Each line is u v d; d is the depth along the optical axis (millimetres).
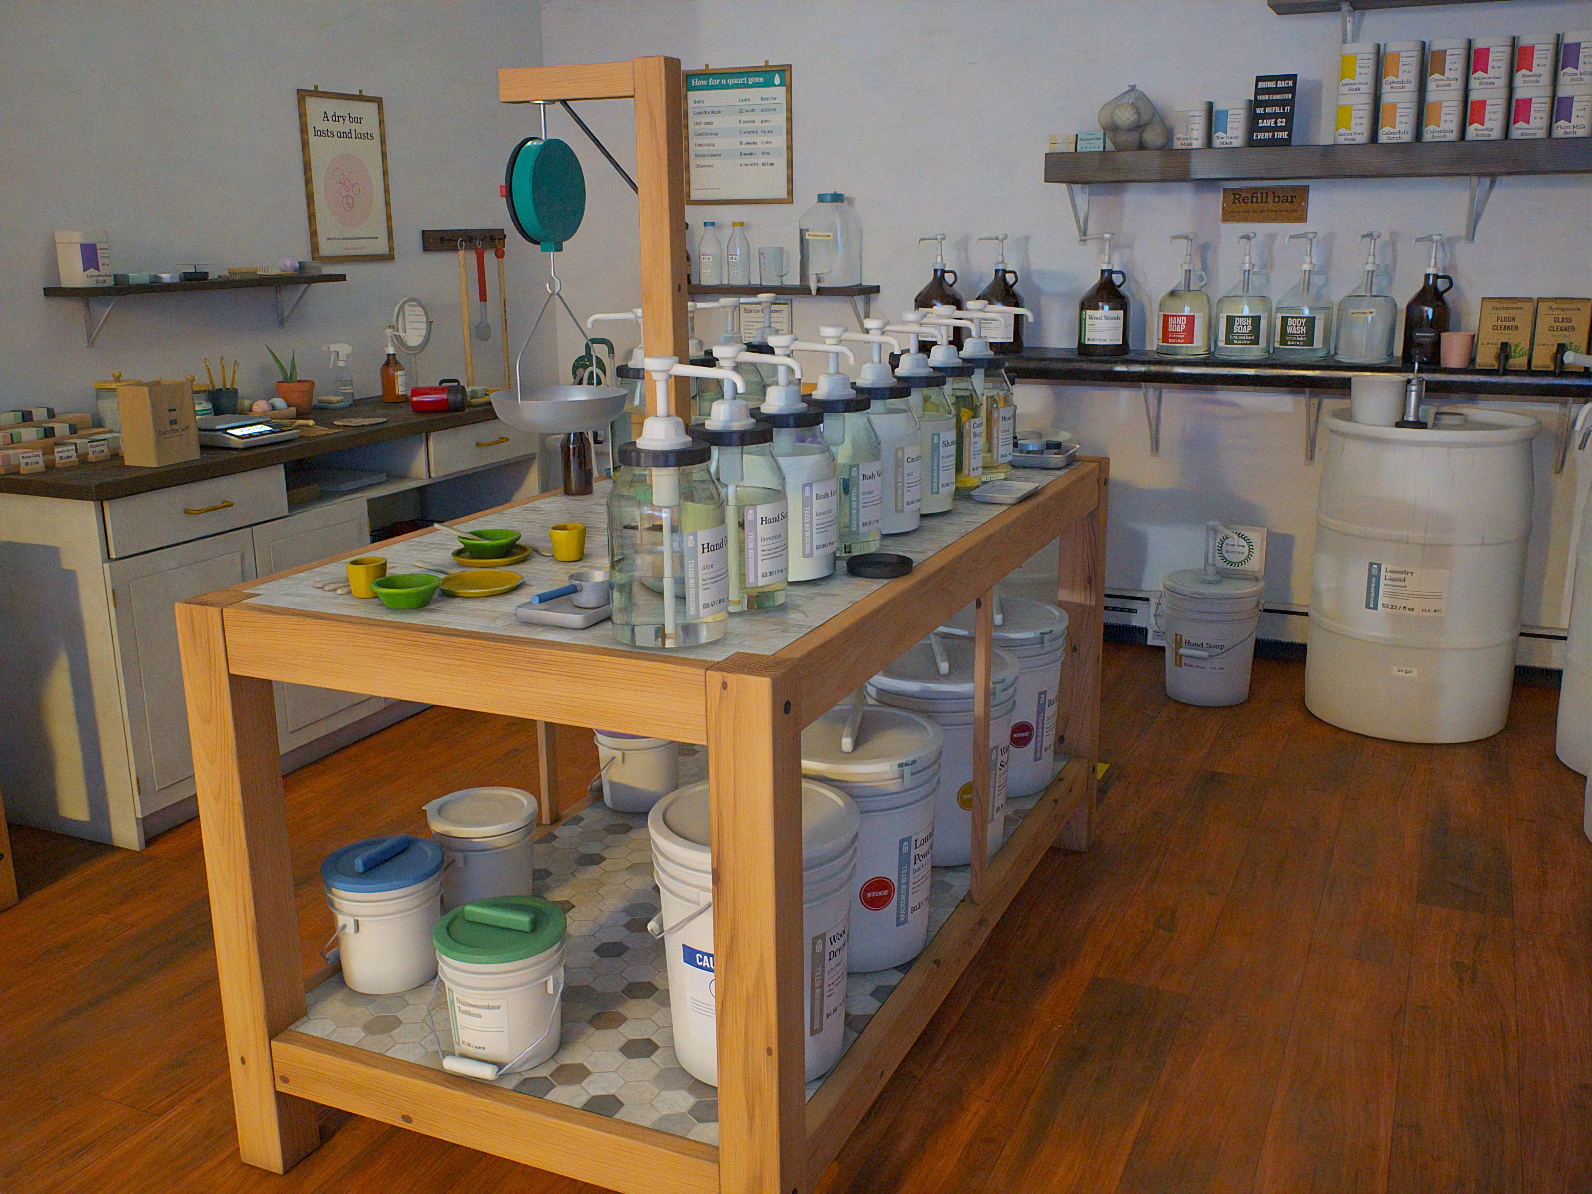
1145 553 5077
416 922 2384
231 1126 2453
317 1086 2245
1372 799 3762
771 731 1762
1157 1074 2570
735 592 2004
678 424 1843
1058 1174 2305
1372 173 4243
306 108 4502
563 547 2340
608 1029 2285
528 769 4036
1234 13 4572
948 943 2542
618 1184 2034
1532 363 4140
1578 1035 2676
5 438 3512
